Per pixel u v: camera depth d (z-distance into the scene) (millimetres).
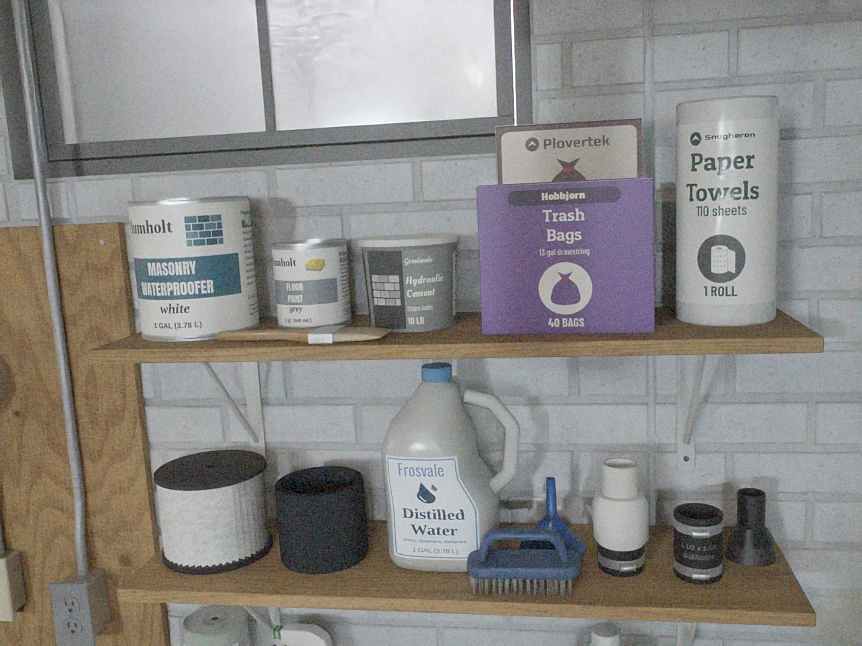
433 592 1103
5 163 1359
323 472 1271
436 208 1261
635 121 1125
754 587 1073
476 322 1168
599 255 1023
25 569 1462
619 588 1088
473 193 1243
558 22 1183
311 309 1156
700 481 1262
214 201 1123
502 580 1104
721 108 998
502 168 1162
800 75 1148
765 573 1109
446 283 1118
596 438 1277
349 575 1164
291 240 1233
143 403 1388
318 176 1278
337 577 1159
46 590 1462
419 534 1144
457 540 1135
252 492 1219
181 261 1117
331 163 1275
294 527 1168
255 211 1308
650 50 1170
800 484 1239
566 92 1202
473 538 1135
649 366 1250
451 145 1295
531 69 1204
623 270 1020
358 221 1279
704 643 1305
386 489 1161
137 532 1412
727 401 1240
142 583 1171
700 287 1049
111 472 1401
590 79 1189
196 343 1112
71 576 1406
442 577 1144
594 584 1102
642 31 1171
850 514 1234
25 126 1397
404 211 1267
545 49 1192
